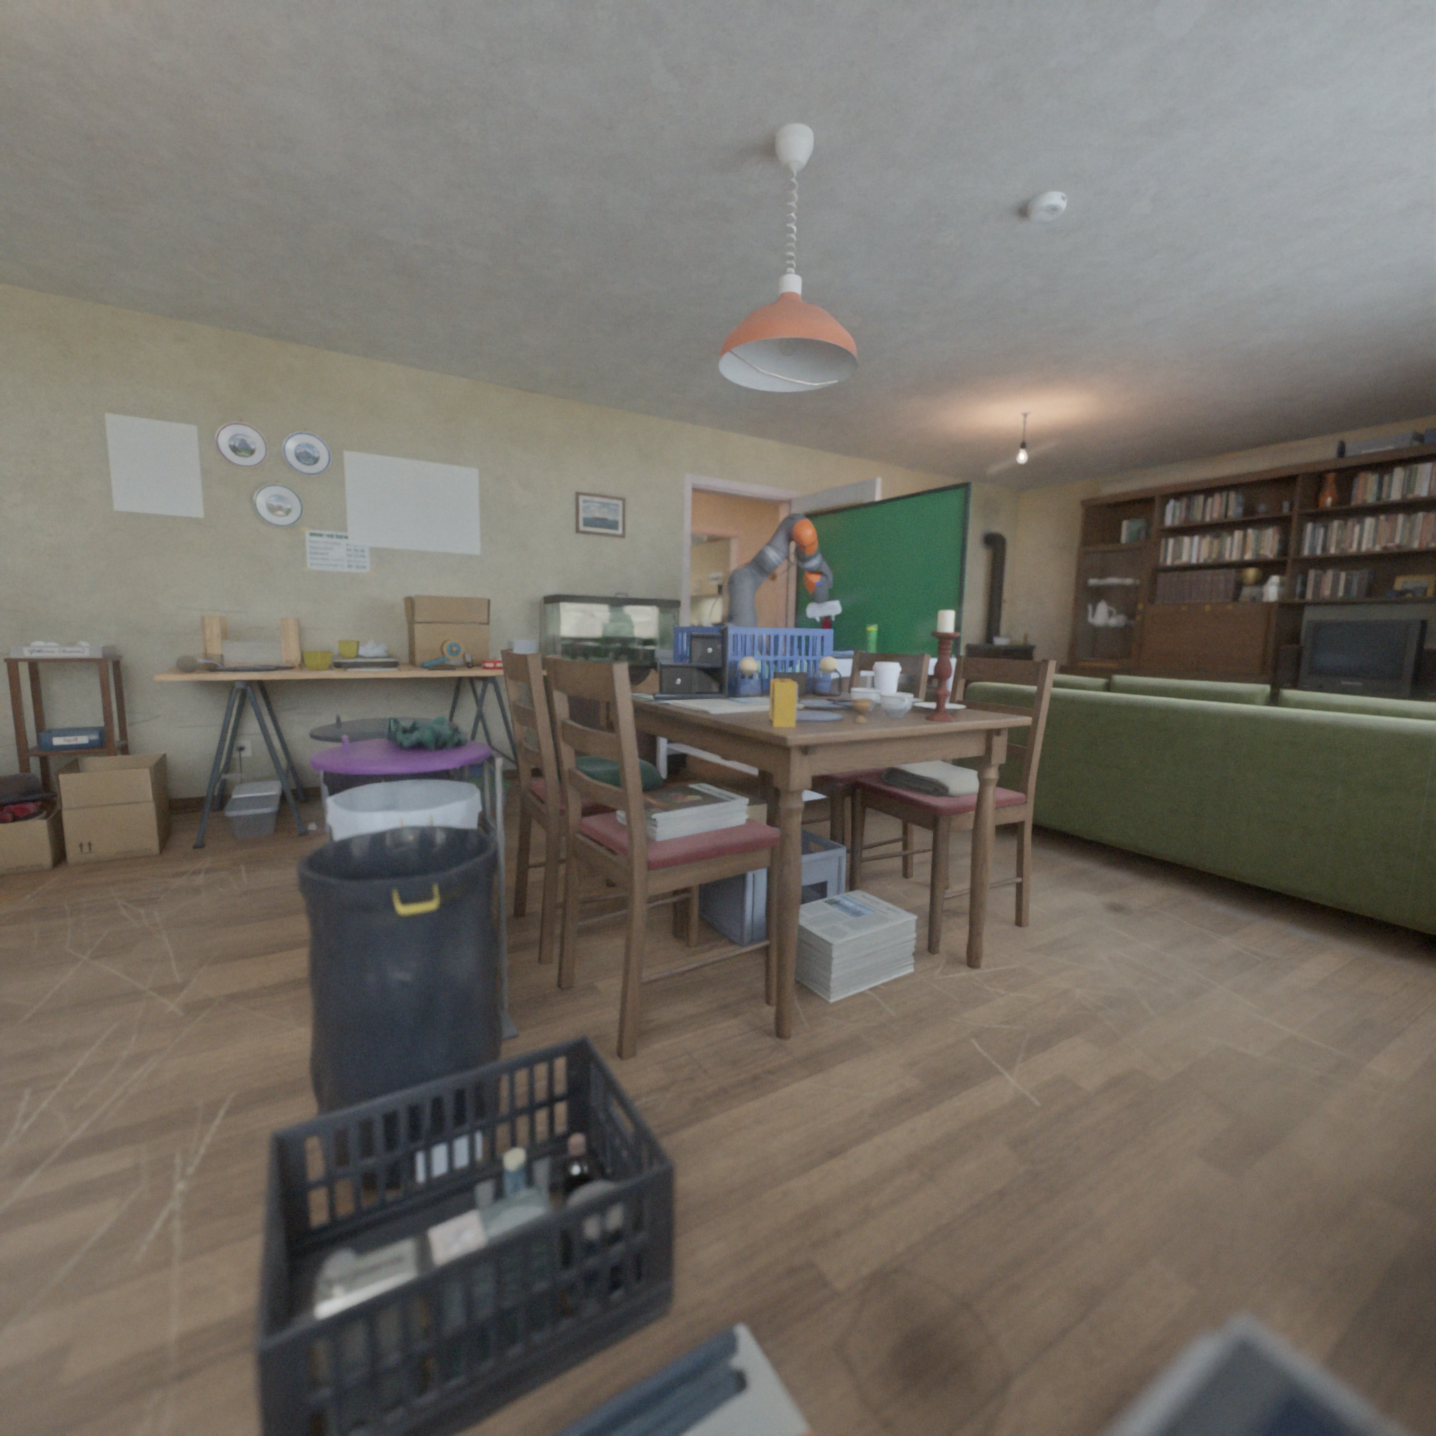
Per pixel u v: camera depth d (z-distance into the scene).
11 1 1.574
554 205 2.290
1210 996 1.845
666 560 4.711
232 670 2.893
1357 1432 0.357
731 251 2.544
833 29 1.601
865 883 2.629
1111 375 3.658
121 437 3.166
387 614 3.843
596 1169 1.190
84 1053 1.502
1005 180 2.117
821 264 2.620
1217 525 5.051
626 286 2.820
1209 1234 1.103
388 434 3.735
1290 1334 0.946
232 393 3.361
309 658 3.094
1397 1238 1.103
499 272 2.730
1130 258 2.534
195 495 3.333
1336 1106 1.416
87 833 2.649
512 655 1.958
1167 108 1.817
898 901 2.458
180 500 3.305
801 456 5.197
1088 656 6.045
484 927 1.218
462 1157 1.129
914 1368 0.892
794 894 1.549
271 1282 0.780
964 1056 1.558
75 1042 1.540
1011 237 2.417
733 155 2.031
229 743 3.427
